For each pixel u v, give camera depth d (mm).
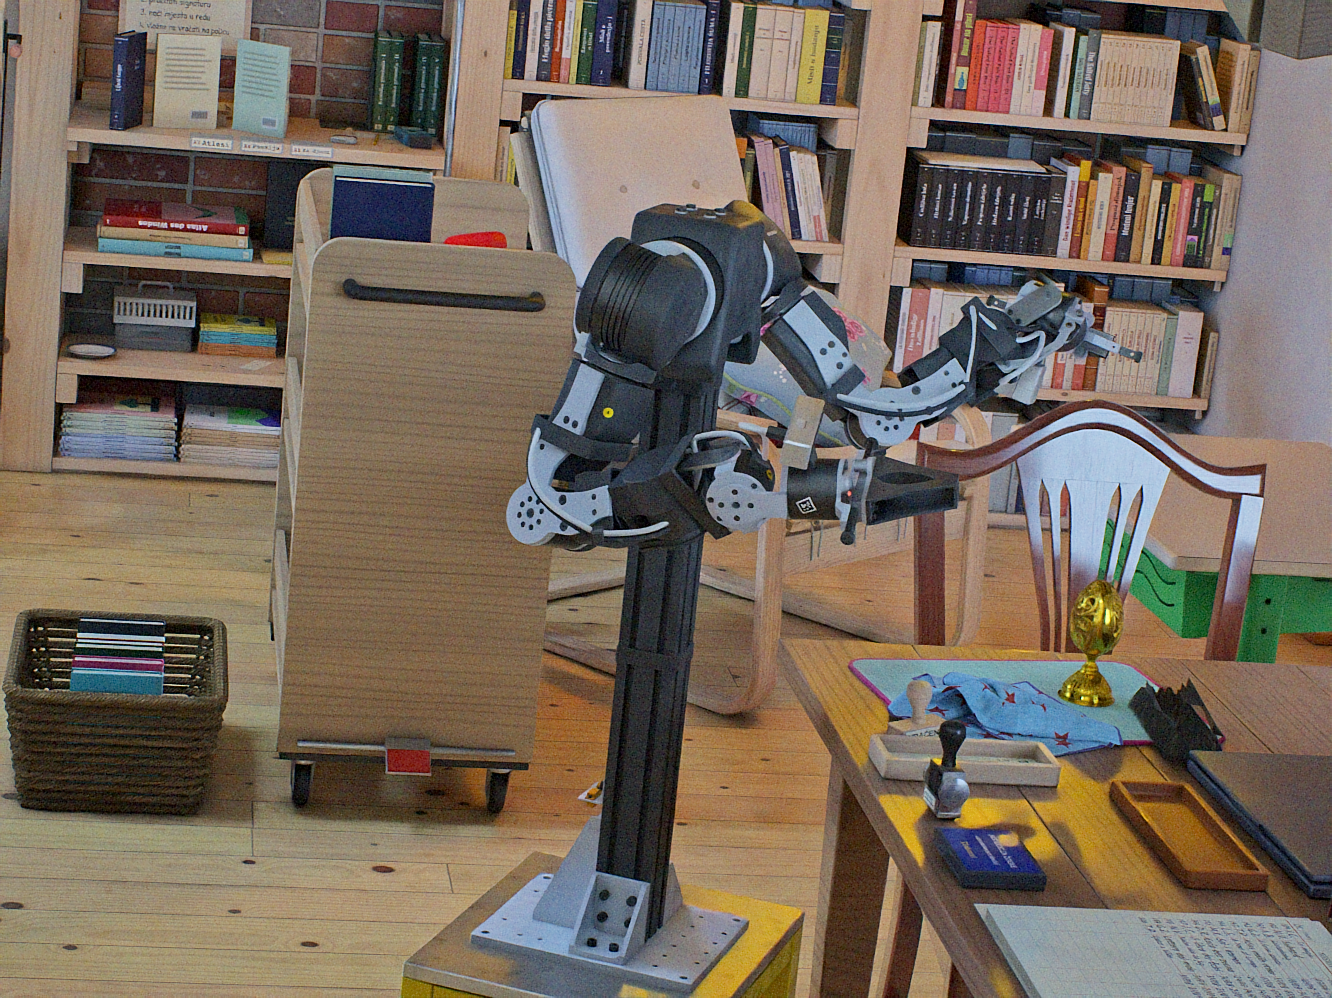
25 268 6445
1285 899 2650
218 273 6839
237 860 4493
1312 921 2570
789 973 3242
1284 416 6543
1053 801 2842
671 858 4682
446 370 4538
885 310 6757
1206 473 3655
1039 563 3642
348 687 4645
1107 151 7023
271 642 5549
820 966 3267
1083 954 2445
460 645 4654
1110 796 2872
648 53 6561
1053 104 6723
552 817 4805
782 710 5461
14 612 5569
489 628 4654
